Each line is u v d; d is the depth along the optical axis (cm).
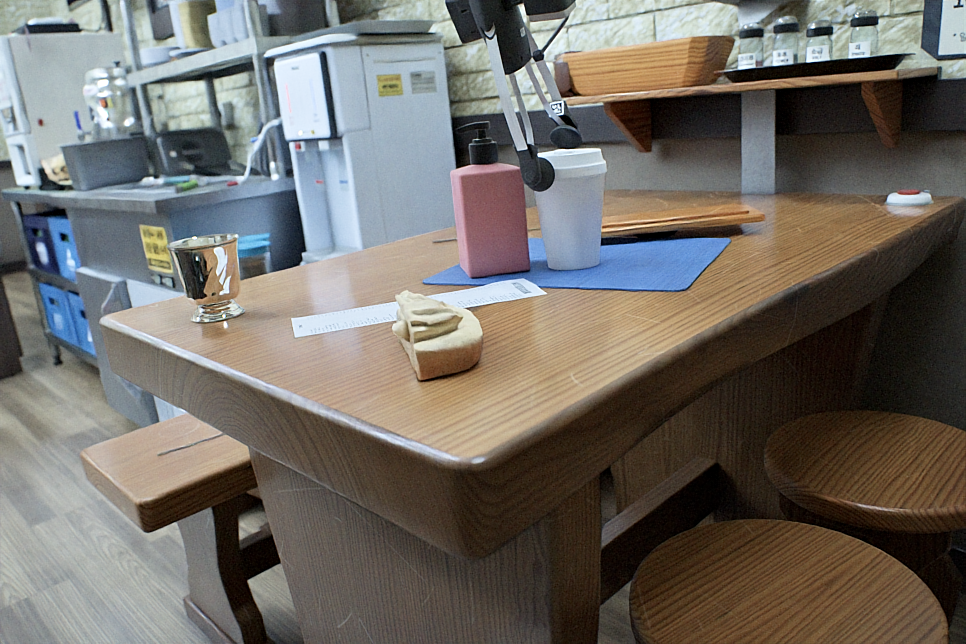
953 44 112.9
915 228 96.9
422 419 52.2
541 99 88.3
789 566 78.1
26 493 211.7
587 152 86.0
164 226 183.0
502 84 80.6
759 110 131.8
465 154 197.7
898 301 129.7
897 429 104.8
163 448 129.0
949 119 114.8
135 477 118.9
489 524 47.0
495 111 185.9
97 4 526.5
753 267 84.2
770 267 83.5
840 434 105.2
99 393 291.1
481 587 71.0
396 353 67.0
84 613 154.4
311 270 107.8
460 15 80.5
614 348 62.5
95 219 221.0
